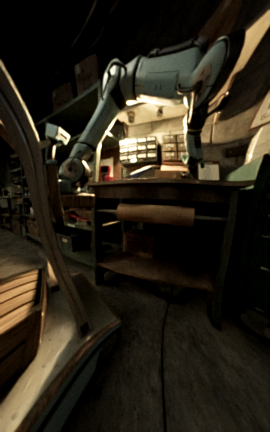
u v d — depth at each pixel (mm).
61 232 1615
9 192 2296
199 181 562
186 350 524
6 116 250
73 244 1360
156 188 706
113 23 1271
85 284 761
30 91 1896
